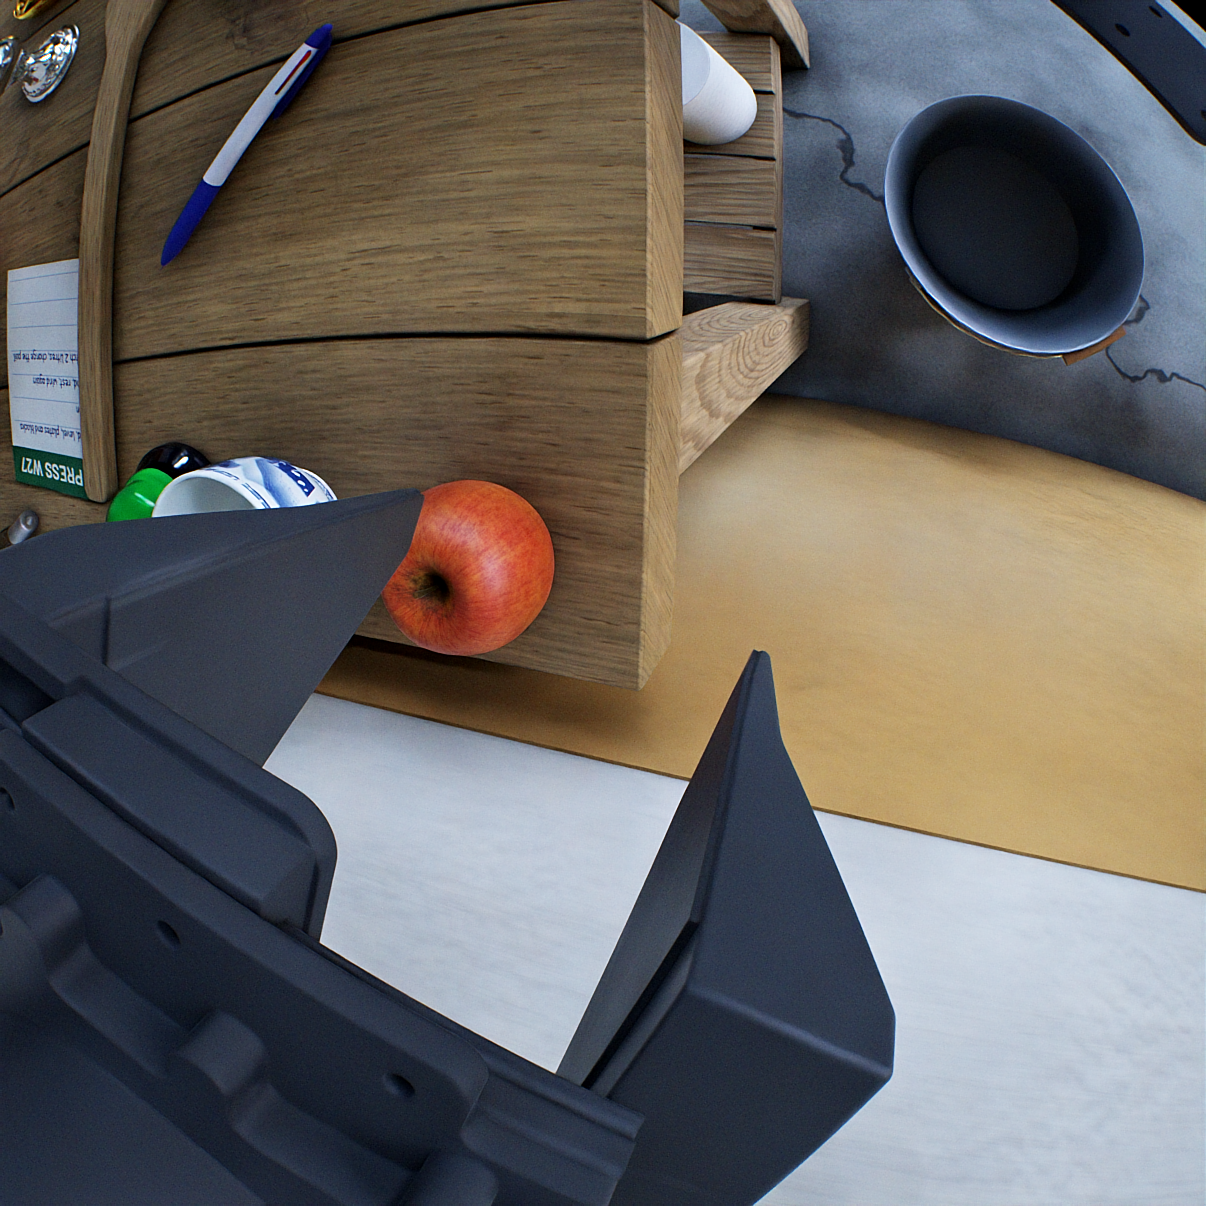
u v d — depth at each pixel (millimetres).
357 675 423
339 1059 53
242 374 329
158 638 91
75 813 54
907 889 294
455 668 428
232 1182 57
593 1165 54
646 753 366
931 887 294
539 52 211
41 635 69
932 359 922
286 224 281
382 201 264
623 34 198
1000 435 934
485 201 252
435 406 306
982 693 406
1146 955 250
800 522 609
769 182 719
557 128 228
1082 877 290
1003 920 276
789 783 96
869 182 821
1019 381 883
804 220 888
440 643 294
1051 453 899
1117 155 623
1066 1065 217
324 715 396
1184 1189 160
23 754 56
